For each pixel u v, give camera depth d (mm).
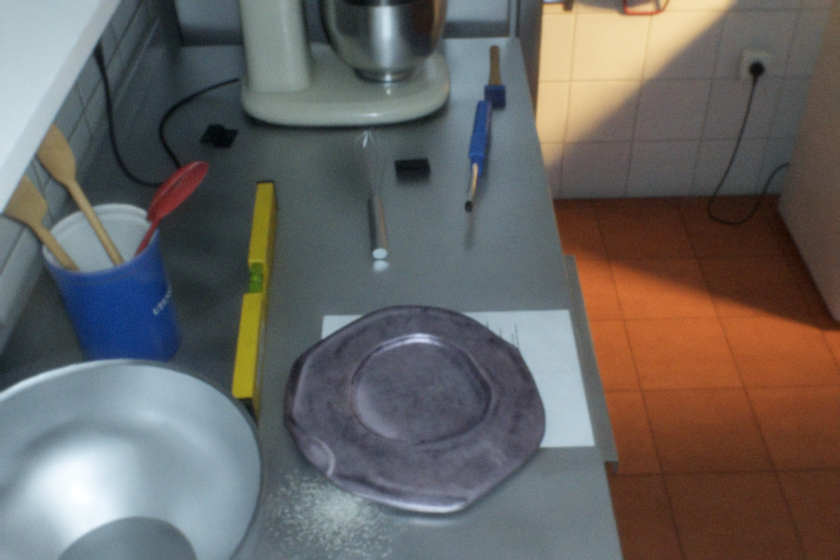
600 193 2827
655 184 2807
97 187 1324
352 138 1442
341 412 995
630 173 2780
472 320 1101
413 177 1356
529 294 1155
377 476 927
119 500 915
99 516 909
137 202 1327
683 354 2324
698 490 2010
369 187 1324
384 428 987
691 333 2380
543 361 1065
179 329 1093
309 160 1398
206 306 1153
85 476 913
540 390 1031
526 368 1040
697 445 2104
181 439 915
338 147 1423
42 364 1083
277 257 1223
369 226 1241
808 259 2490
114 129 1403
